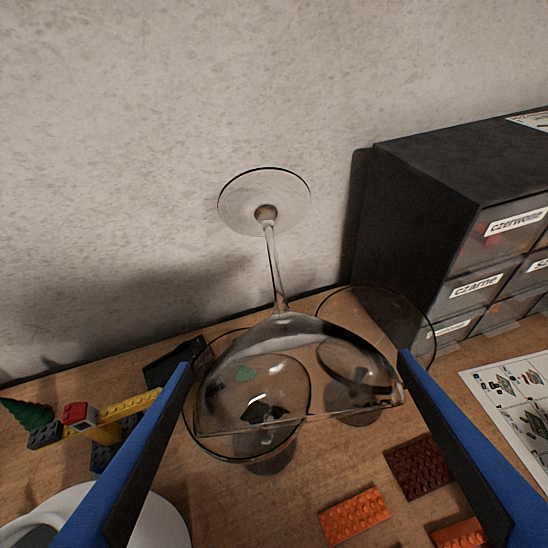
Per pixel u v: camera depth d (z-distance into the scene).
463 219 0.213
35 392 0.378
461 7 0.268
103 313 0.380
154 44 0.219
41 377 0.425
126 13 0.204
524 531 0.057
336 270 0.473
